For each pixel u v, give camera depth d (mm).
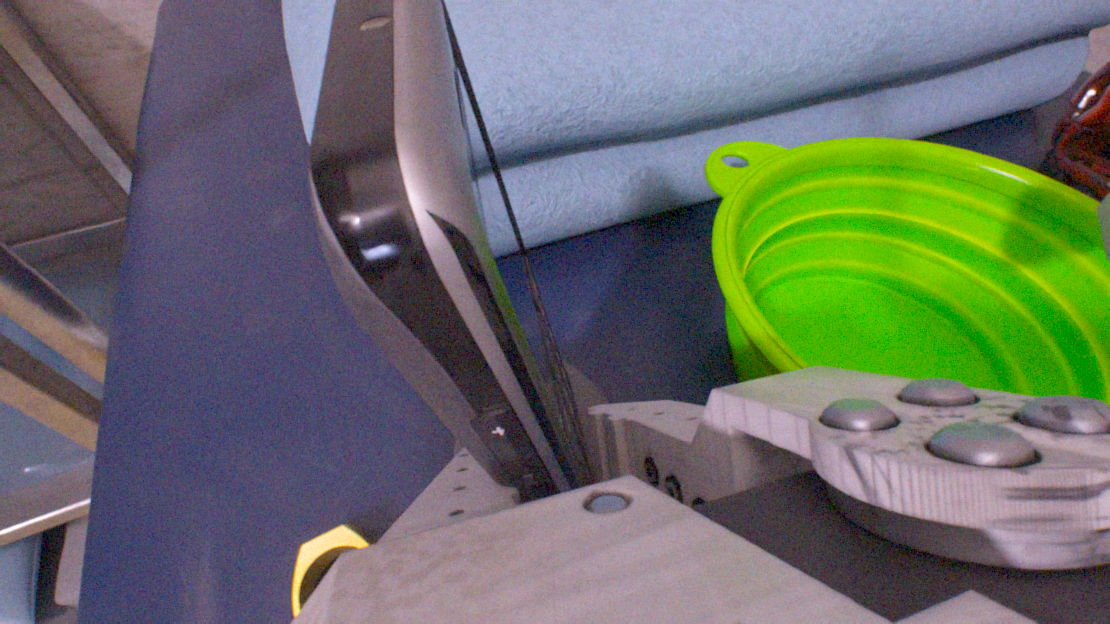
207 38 357
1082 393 147
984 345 177
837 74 189
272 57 336
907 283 193
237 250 218
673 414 93
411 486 153
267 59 334
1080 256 154
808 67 181
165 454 161
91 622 134
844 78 193
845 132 222
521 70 152
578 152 189
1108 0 223
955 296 184
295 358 182
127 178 607
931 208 179
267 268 211
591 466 142
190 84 313
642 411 101
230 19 379
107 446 164
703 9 173
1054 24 222
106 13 516
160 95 303
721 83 173
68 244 648
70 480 466
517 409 51
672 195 208
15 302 219
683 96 171
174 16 387
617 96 163
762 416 53
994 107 253
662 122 178
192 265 213
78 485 463
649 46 164
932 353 180
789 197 178
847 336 185
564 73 155
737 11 174
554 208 190
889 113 228
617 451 98
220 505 151
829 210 185
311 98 151
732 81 174
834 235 194
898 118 232
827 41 179
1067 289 156
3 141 556
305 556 129
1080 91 224
